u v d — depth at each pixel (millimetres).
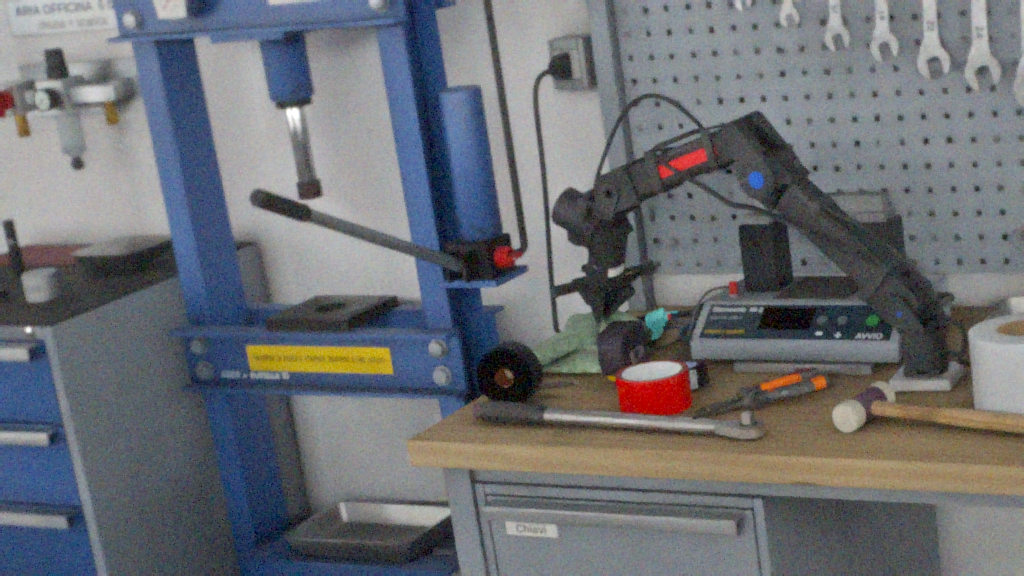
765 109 3314
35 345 3461
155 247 3782
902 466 2641
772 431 2818
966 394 2866
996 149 3163
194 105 3583
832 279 3234
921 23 3150
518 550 3014
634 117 3425
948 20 3129
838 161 3287
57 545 3609
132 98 3928
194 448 3763
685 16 3322
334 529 3798
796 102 3286
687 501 2854
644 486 2885
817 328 3089
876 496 2725
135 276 3728
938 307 2904
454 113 3295
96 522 3550
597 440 2877
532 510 2941
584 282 3169
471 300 3492
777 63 3278
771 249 3185
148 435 3656
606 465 2846
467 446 2943
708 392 3027
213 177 3632
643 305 3516
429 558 3599
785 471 2721
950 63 3111
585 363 3200
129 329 3605
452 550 3622
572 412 2937
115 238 3893
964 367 2958
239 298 3704
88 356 3520
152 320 3655
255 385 3620
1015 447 2634
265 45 3406
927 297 2883
